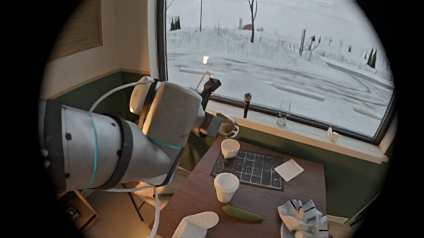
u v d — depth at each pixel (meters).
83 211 0.903
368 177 0.745
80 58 0.896
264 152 0.884
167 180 0.299
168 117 0.288
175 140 0.298
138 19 0.968
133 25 1.012
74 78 0.898
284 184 0.685
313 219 0.485
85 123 0.136
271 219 0.532
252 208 0.581
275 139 0.959
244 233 0.485
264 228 0.499
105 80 1.190
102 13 0.917
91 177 0.134
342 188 0.879
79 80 0.946
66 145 0.104
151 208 1.207
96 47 1.000
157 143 0.284
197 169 0.758
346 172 0.819
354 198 0.860
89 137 0.134
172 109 0.290
